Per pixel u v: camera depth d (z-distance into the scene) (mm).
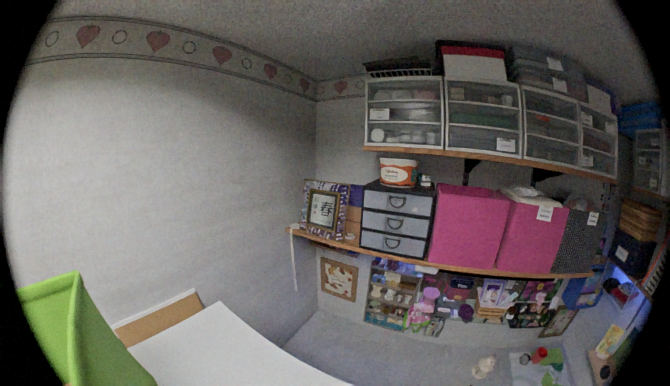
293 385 212
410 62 530
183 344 230
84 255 159
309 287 1183
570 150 317
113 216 261
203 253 537
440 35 450
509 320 608
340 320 1187
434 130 673
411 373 695
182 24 309
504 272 462
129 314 249
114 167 260
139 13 162
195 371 179
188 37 354
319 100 1028
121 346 84
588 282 281
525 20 201
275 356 273
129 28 168
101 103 187
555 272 343
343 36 548
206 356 225
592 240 238
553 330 431
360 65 800
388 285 928
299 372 243
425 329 924
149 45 254
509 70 437
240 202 679
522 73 394
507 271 460
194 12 281
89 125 169
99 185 221
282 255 924
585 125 231
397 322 947
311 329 1090
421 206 646
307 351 899
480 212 501
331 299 1240
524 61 325
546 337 449
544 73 308
